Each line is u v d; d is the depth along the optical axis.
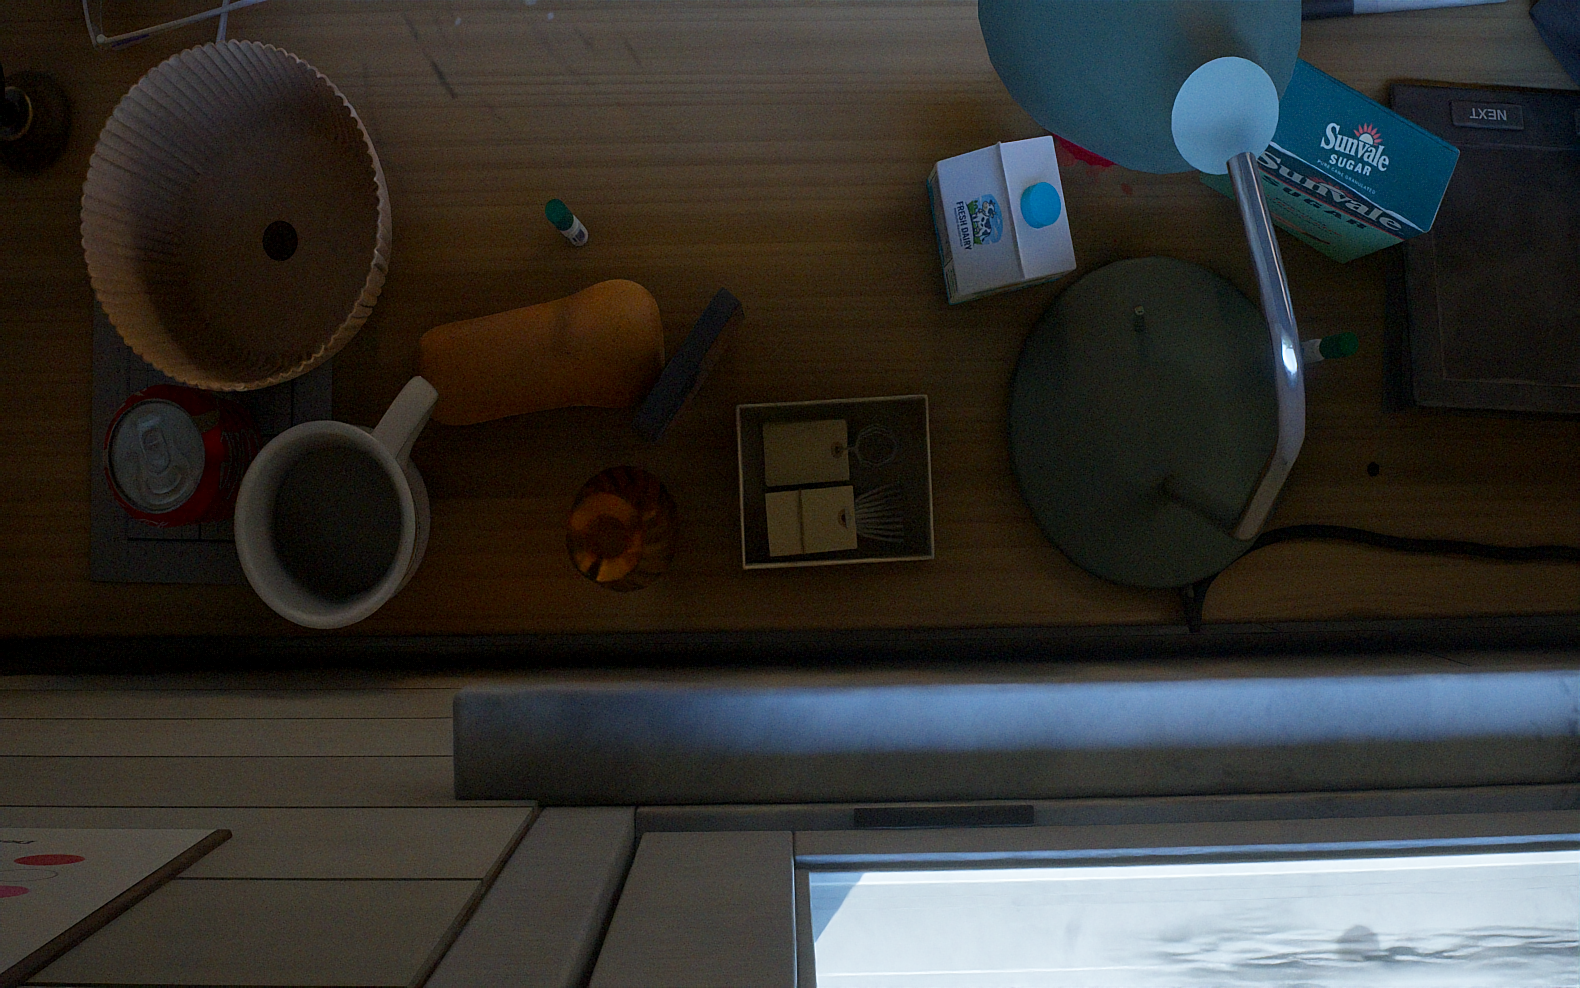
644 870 0.738
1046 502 1.294
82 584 1.309
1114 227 1.309
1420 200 1.133
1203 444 1.279
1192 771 0.825
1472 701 0.825
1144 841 0.777
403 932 0.594
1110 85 0.999
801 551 1.293
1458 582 1.309
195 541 1.307
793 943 0.626
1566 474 1.309
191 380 1.179
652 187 1.309
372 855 0.711
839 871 0.760
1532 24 1.309
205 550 1.307
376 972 0.547
